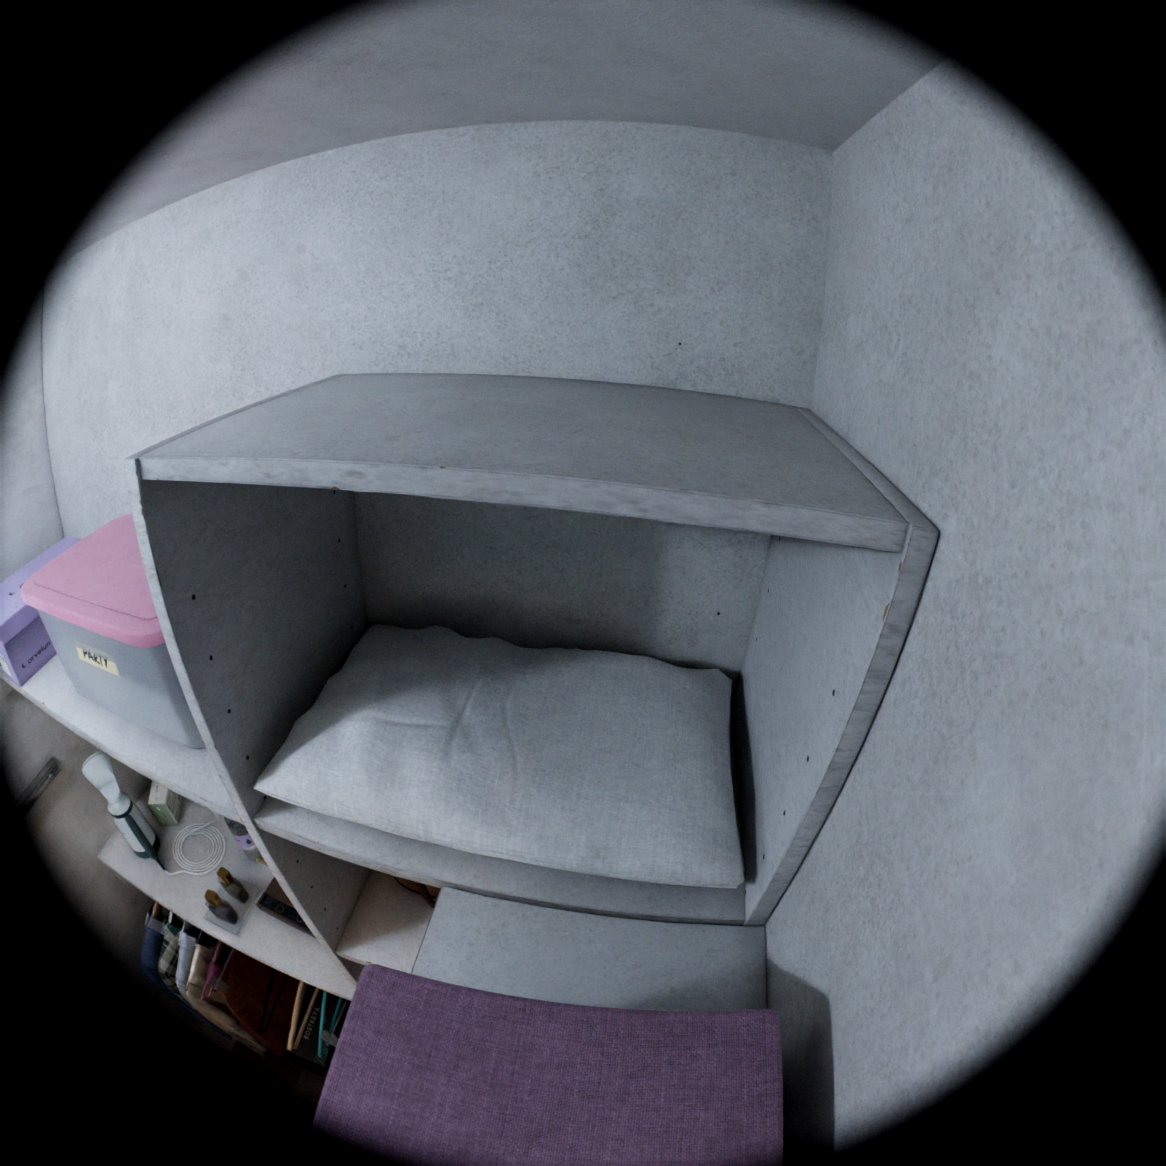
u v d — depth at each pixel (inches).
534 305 22.65
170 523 14.53
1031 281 6.68
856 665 13.26
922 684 10.92
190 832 40.39
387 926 28.29
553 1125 7.14
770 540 25.91
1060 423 6.47
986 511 8.96
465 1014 9.62
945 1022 5.80
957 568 10.01
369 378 23.08
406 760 19.62
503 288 22.42
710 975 15.91
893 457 13.86
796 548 20.92
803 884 15.40
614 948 16.95
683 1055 8.97
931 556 11.09
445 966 15.52
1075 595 6.06
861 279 16.13
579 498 11.70
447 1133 6.56
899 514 11.44
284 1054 48.15
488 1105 7.45
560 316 22.77
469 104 15.94
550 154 19.37
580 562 27.81
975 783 7.94
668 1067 8.68
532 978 15.56
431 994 9.96
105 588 19.77
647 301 22.09
